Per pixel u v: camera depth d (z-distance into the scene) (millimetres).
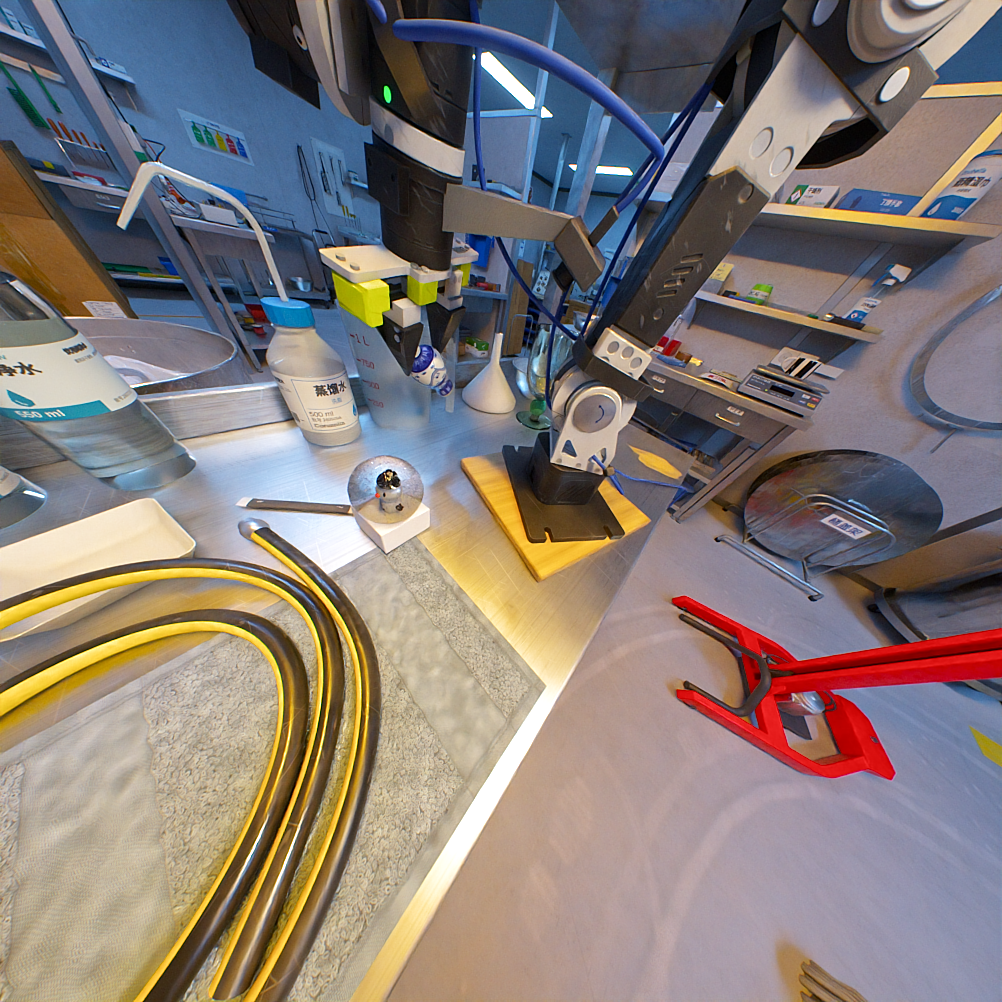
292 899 108
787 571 1414
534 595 233
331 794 129
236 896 100
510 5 1831
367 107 148
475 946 514
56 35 955
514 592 231
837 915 635
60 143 2093
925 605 1178
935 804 841
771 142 117
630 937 556
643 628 1080
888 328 1139
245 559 205
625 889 599
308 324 245
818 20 97
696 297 1382
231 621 160
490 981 492
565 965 519
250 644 165
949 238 897
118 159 1284
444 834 127
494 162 1936
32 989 87
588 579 258
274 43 125
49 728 126
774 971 561
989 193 898
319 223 3360
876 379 1217
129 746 127
